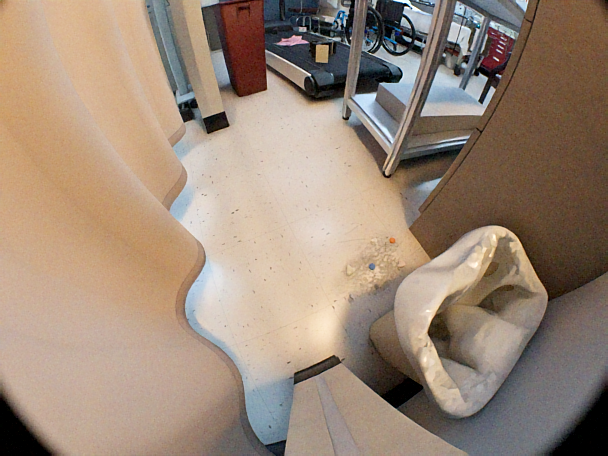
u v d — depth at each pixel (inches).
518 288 9.59
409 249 25.23
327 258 24.94
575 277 5.17
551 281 7.66
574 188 5.62
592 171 3.86
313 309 21.17
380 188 31.49
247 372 16.48
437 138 30.76
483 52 67.69
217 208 29.32
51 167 38.32
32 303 13.06
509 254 10.44
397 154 28.13
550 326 5.30
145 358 15.49
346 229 27.33
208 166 34.55
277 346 18.54
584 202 4.80
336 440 3.83
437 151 30.79
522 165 9.93
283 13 77.40
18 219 23.12
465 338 9.44
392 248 25.45
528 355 5.28
